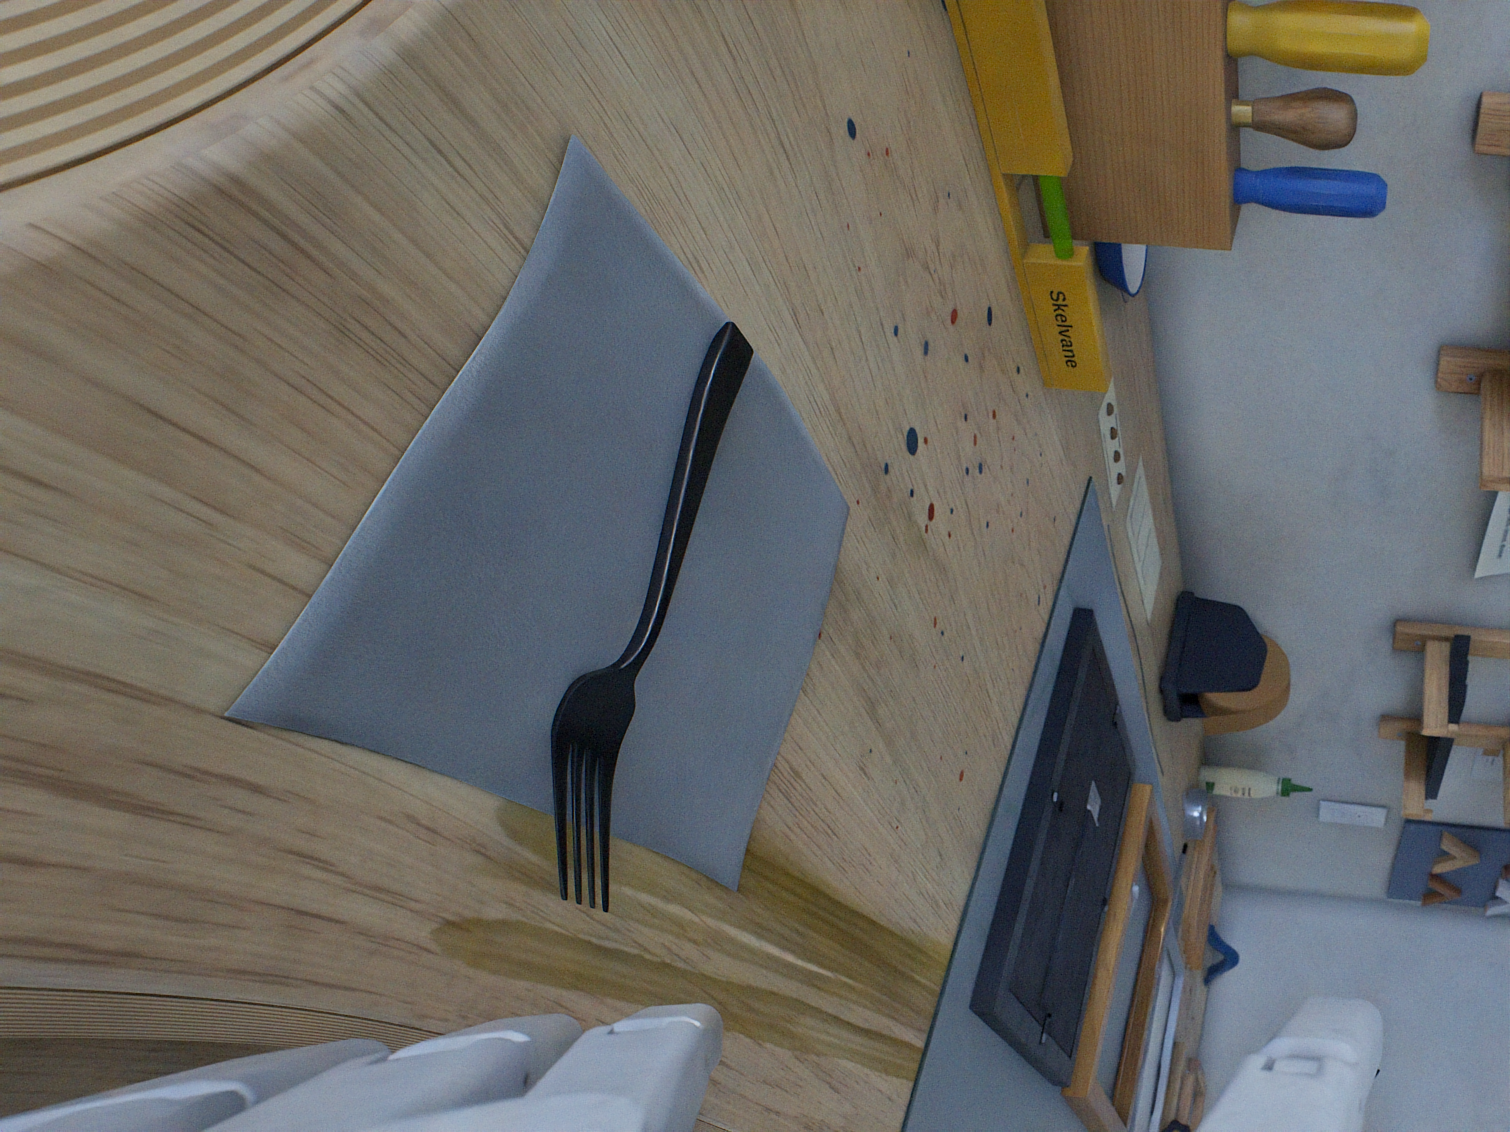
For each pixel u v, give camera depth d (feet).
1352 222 2.690
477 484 0.756
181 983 0.657
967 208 1.584
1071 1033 2.598
